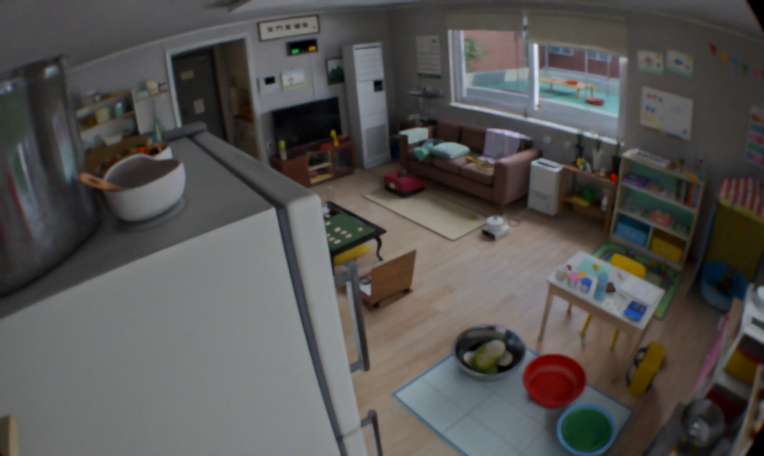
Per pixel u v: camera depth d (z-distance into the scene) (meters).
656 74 2.657
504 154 4.200
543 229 3.747
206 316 0.460
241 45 4.674
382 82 5.287
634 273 2.217
